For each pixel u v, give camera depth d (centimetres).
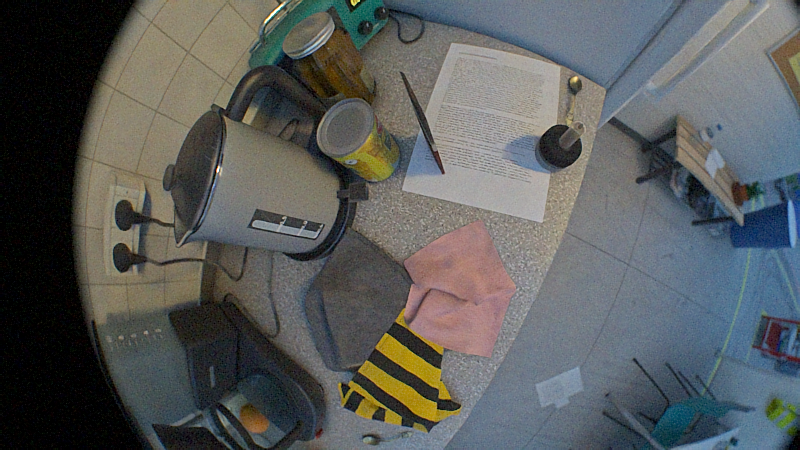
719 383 84.9
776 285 109.0
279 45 19.1
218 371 18.7
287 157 19.4
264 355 24.8
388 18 36.3
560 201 31.7
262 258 31.0
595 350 113.6
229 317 25.4
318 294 25.7
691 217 121.8
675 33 16.5
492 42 35.0
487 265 30.7
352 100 22.2
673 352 110.7
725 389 74.4
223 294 30.1
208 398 14.6
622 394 108.7
